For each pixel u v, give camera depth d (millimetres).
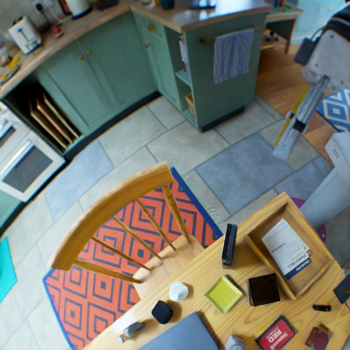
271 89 1586
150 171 452
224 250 420
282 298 597
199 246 907
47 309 1299
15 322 1275
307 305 595
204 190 1425
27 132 913
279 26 1561
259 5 627
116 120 1497
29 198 1392
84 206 1411
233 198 1418
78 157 1477
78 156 1479
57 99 917
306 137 1506
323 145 1499
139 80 1245
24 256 1358
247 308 593
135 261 759
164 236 760
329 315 591
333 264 612
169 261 898
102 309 1304
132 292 1323
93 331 1282
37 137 1008
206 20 604
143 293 879
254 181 1438
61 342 1268
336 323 587
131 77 1181
